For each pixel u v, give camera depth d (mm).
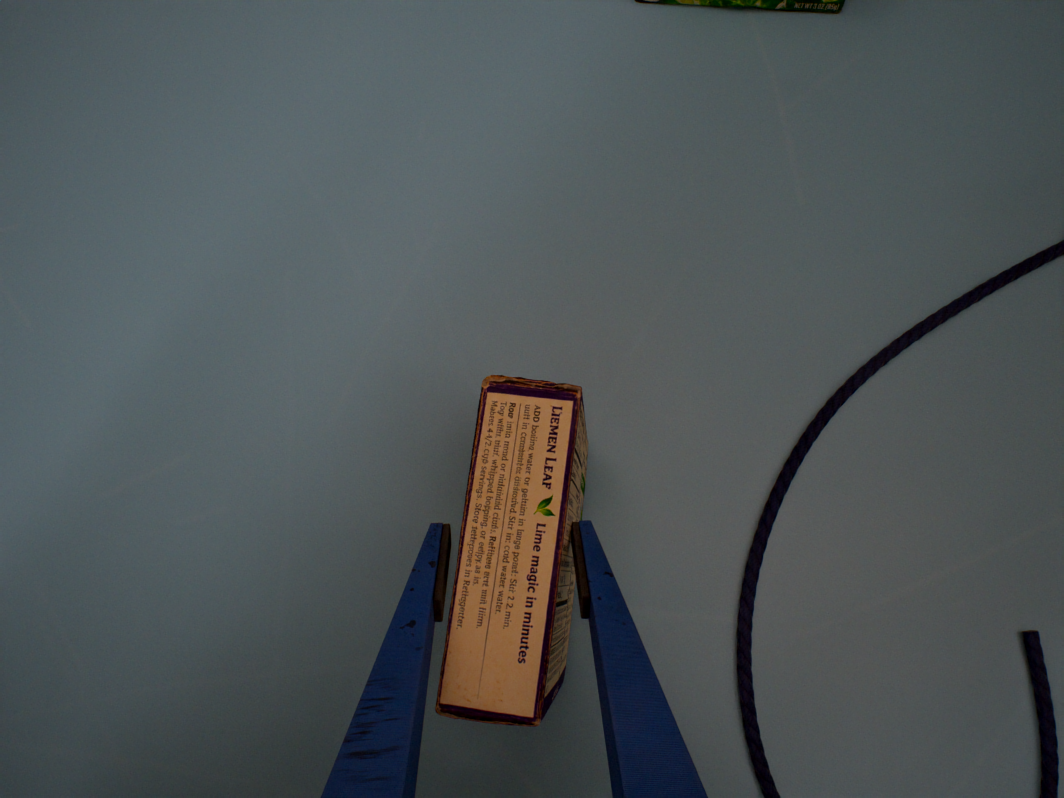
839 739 237
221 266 297
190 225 303
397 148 303
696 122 294
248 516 271
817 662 244
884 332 268
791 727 240
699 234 283
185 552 270
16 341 297
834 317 271
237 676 258
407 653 157
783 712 241
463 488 267
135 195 308
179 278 297
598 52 306
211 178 307
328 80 314
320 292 290
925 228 276
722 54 301
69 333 296
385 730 138
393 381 279
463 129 302
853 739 237
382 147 304
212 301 293
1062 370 259
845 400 259
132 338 293
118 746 255
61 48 331
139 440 282
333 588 263
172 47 325
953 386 261
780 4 299
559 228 288
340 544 266
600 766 242
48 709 260
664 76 301
